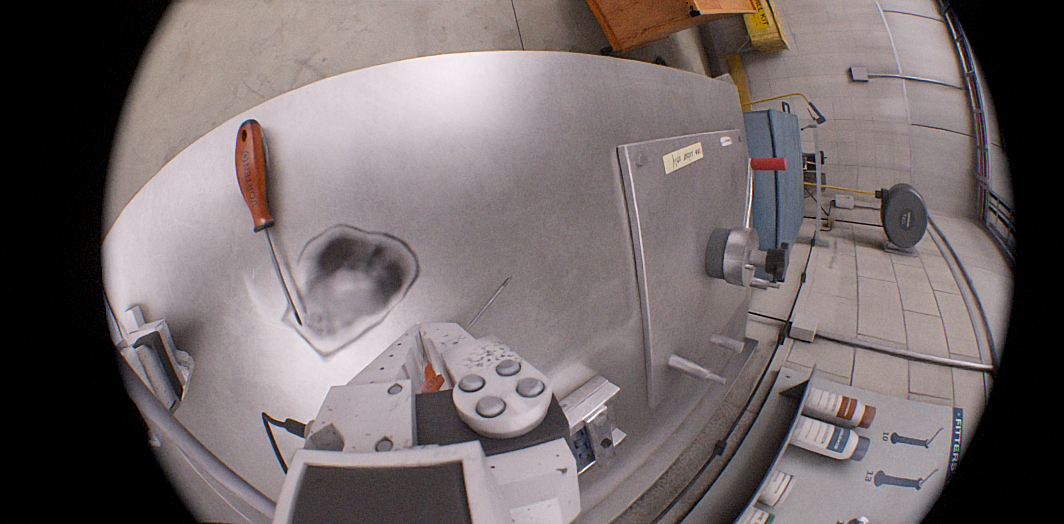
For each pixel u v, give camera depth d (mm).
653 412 447
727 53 2031
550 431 52
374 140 167
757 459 380
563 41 1260
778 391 518
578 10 1284
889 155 1113
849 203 1395
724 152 458
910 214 609
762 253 383
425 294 204
